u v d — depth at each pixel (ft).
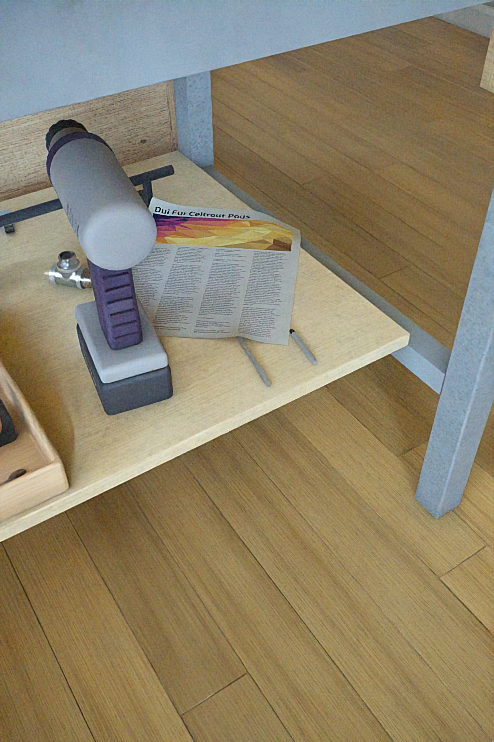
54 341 2.651
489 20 7.122
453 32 7.335
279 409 3.483
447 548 2.910
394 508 3.055
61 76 1.106
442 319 3.975
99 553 2.902
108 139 3.730
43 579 2.818
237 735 2.392
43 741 2.381
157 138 3.887
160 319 2.738
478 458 3.252
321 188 5.035
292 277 2.931
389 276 4.271
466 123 5.783
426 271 4.306
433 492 2.948
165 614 2.708
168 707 2.459
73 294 2.858
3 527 2.062
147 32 1.141
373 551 2.902
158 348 2.295
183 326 2.707
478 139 5.575
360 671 2.546
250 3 1.211
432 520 3.009
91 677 2.535
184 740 2.381
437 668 2.553
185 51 1.196
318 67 6.666
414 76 6.498
